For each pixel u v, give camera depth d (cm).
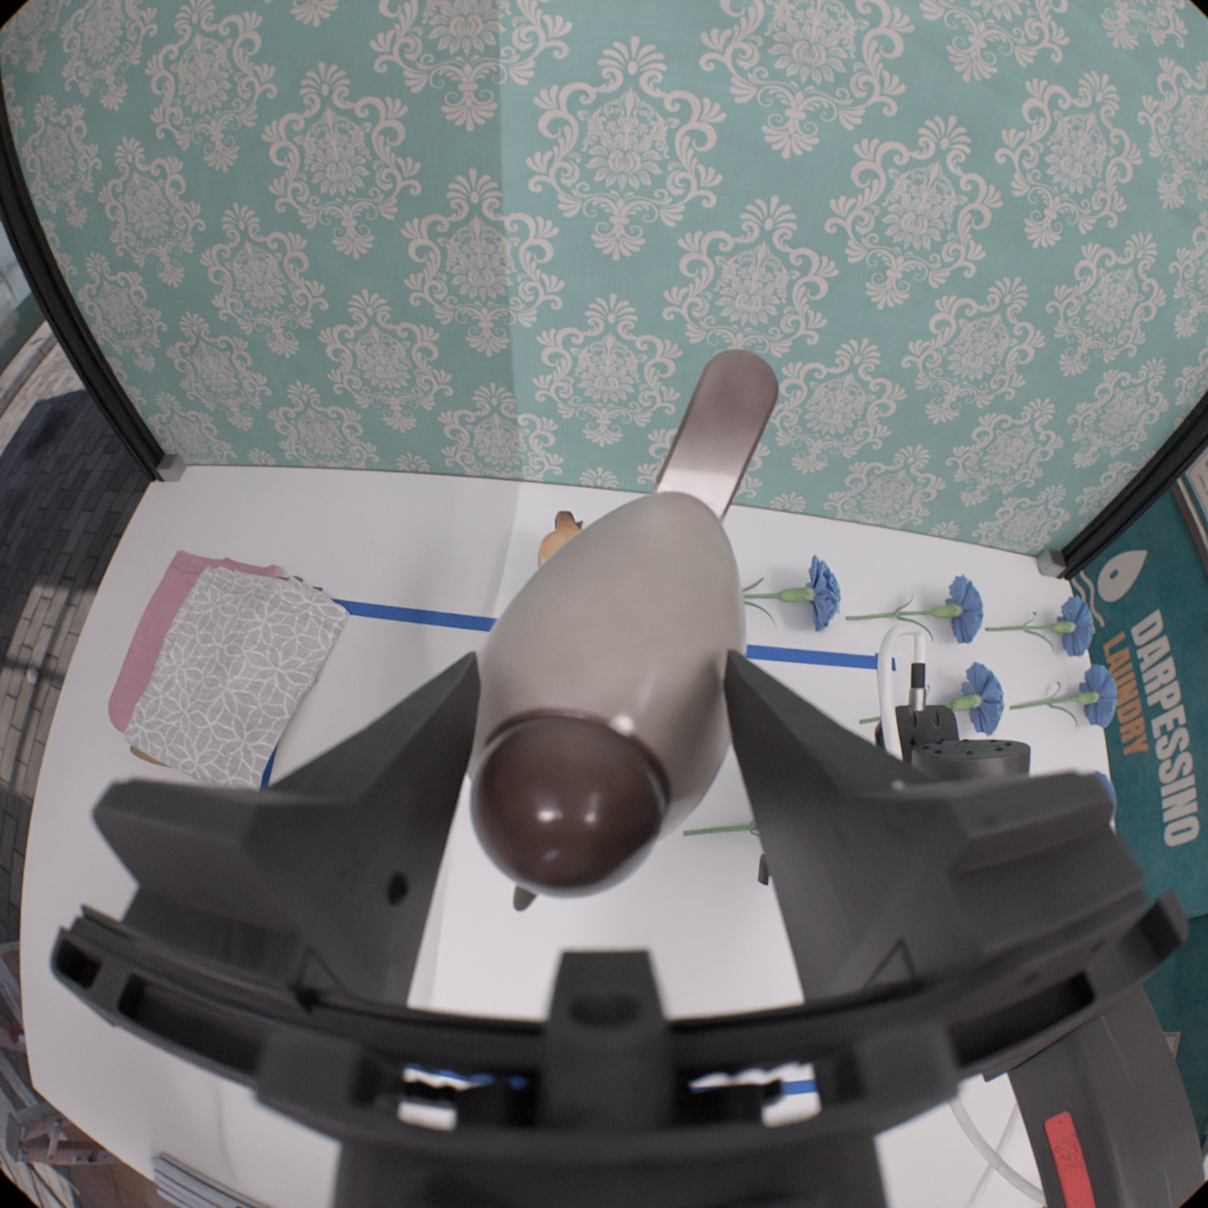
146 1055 26.7
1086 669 52.5
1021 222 26.2
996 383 39.5
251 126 24.0
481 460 56.8
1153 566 90.4
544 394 48.4
